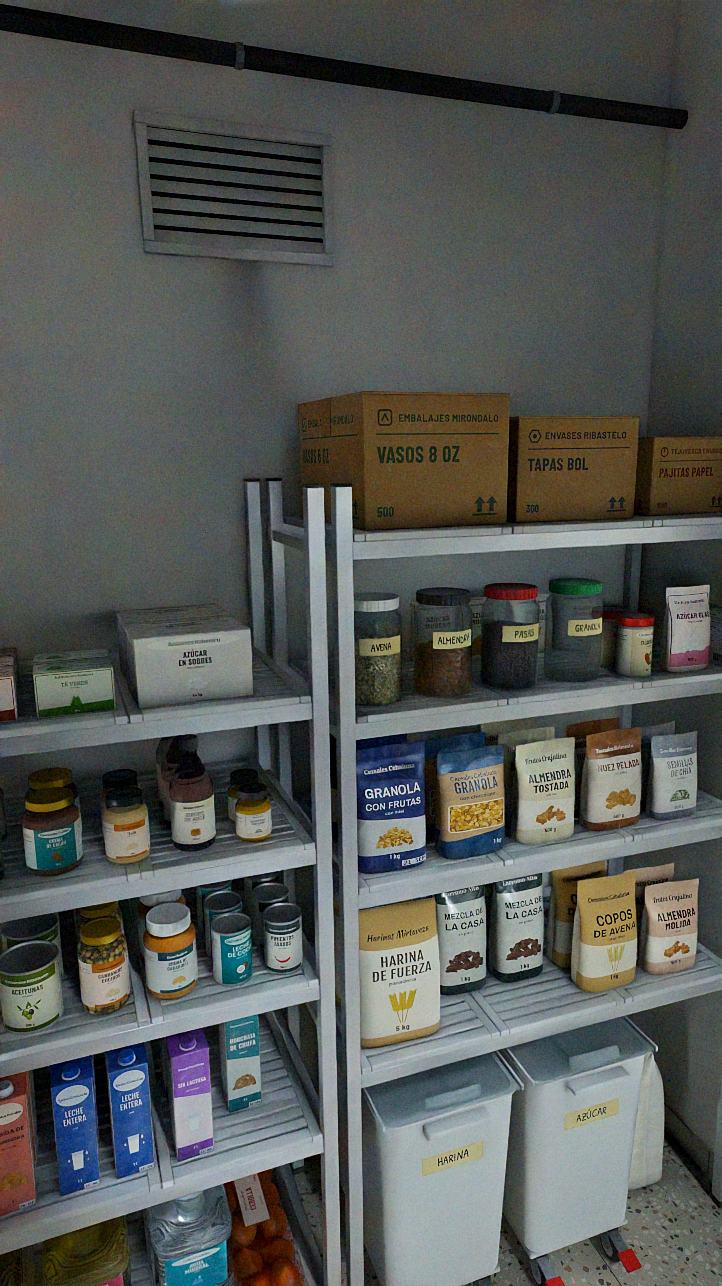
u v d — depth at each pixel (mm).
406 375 1945
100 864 1481
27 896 1384
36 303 1659
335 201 1814
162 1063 1778
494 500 1592
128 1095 1560
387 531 1491
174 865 1466
